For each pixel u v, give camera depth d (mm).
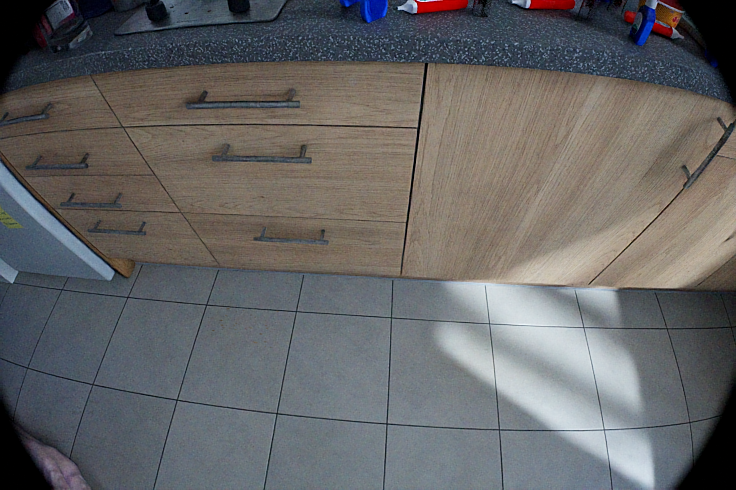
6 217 911
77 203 829
